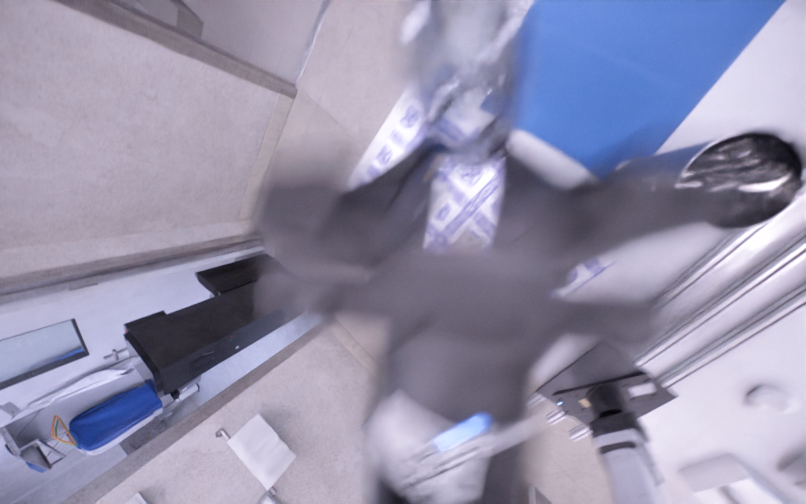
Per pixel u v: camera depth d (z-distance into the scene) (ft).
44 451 7.896
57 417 6.727
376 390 0.228
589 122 1.169
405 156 0.310
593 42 1.058
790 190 0.594
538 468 4.882
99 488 2.160
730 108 0.929
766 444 1.225
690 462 1.442
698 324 1.171
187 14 4.630
